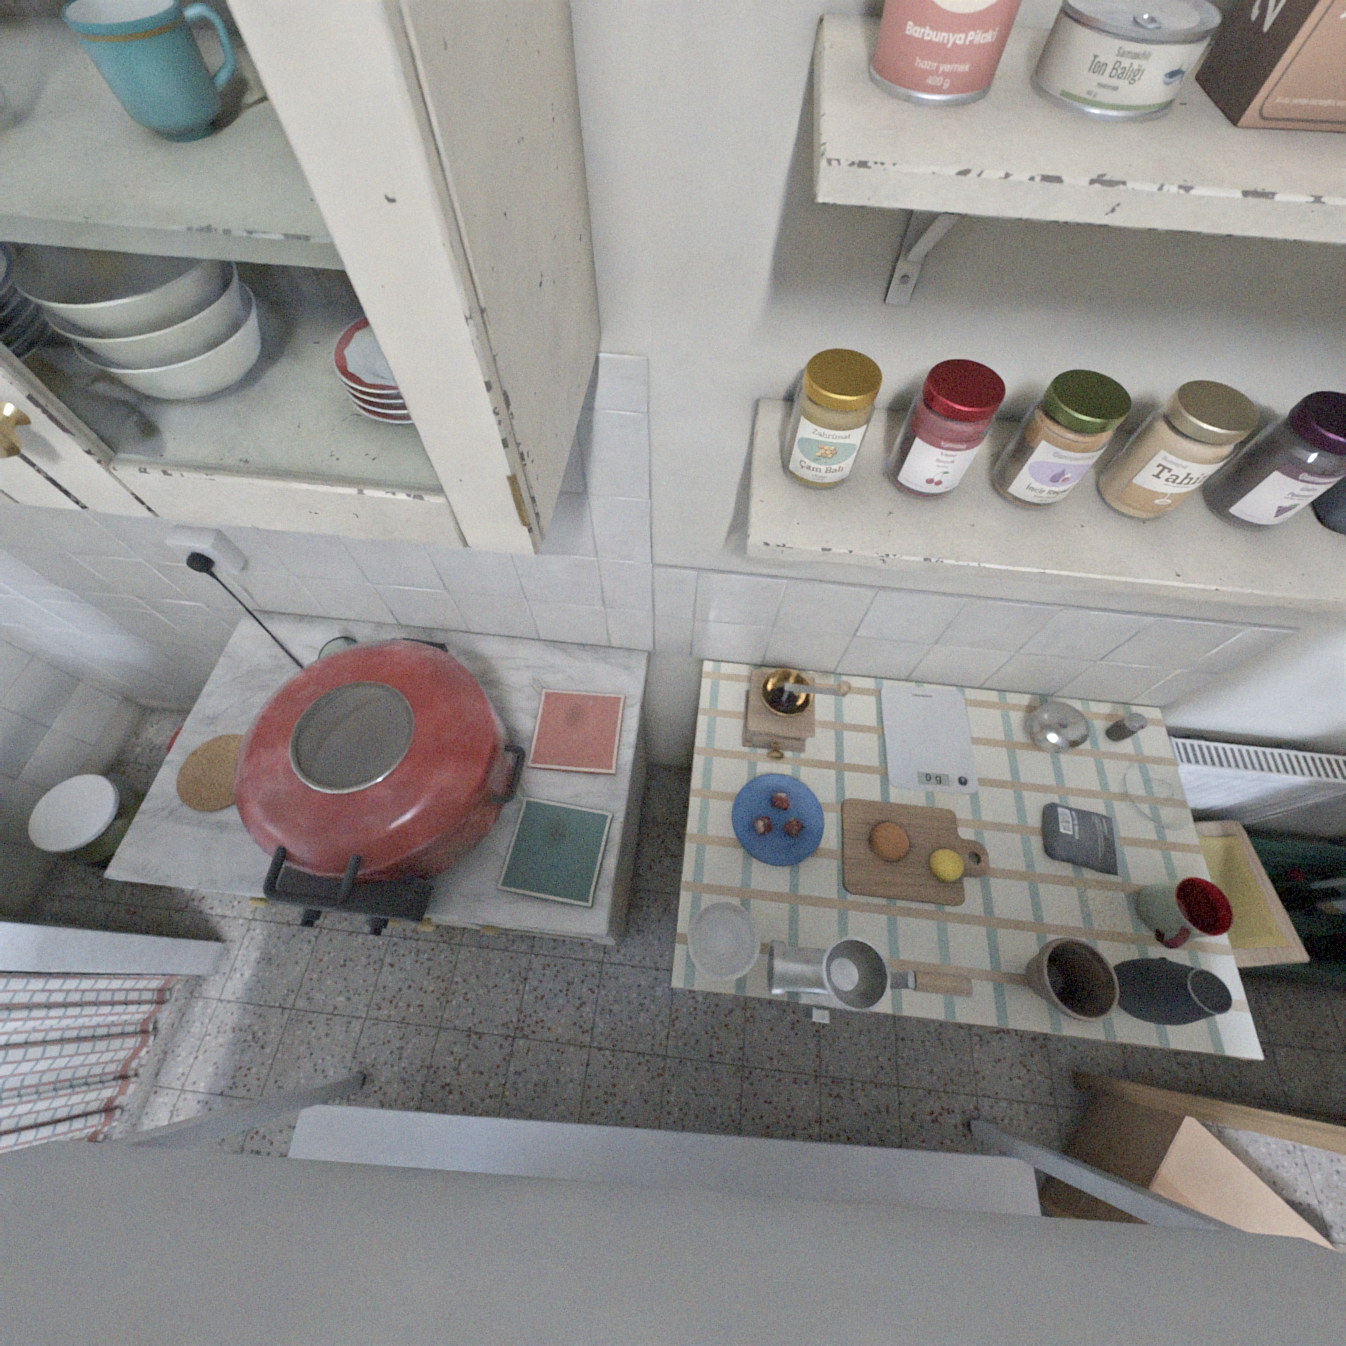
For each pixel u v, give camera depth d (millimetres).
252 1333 417
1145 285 563
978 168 325
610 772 1143
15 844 1648
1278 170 331
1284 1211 1216
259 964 1657
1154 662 1108
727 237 566
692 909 1049
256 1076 1537
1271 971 1567
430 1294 483
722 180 527
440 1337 428
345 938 1692
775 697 1121
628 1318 470
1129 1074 1578
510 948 1688
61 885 1742
